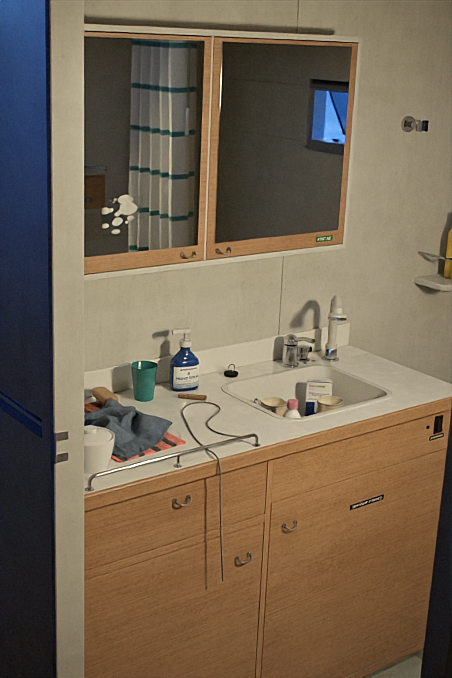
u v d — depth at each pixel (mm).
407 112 2903
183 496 2136
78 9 1581
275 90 2414
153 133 2236
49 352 1728
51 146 1615
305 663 2540
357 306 2989
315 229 2614
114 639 2123
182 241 2363
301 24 2583
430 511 2696
